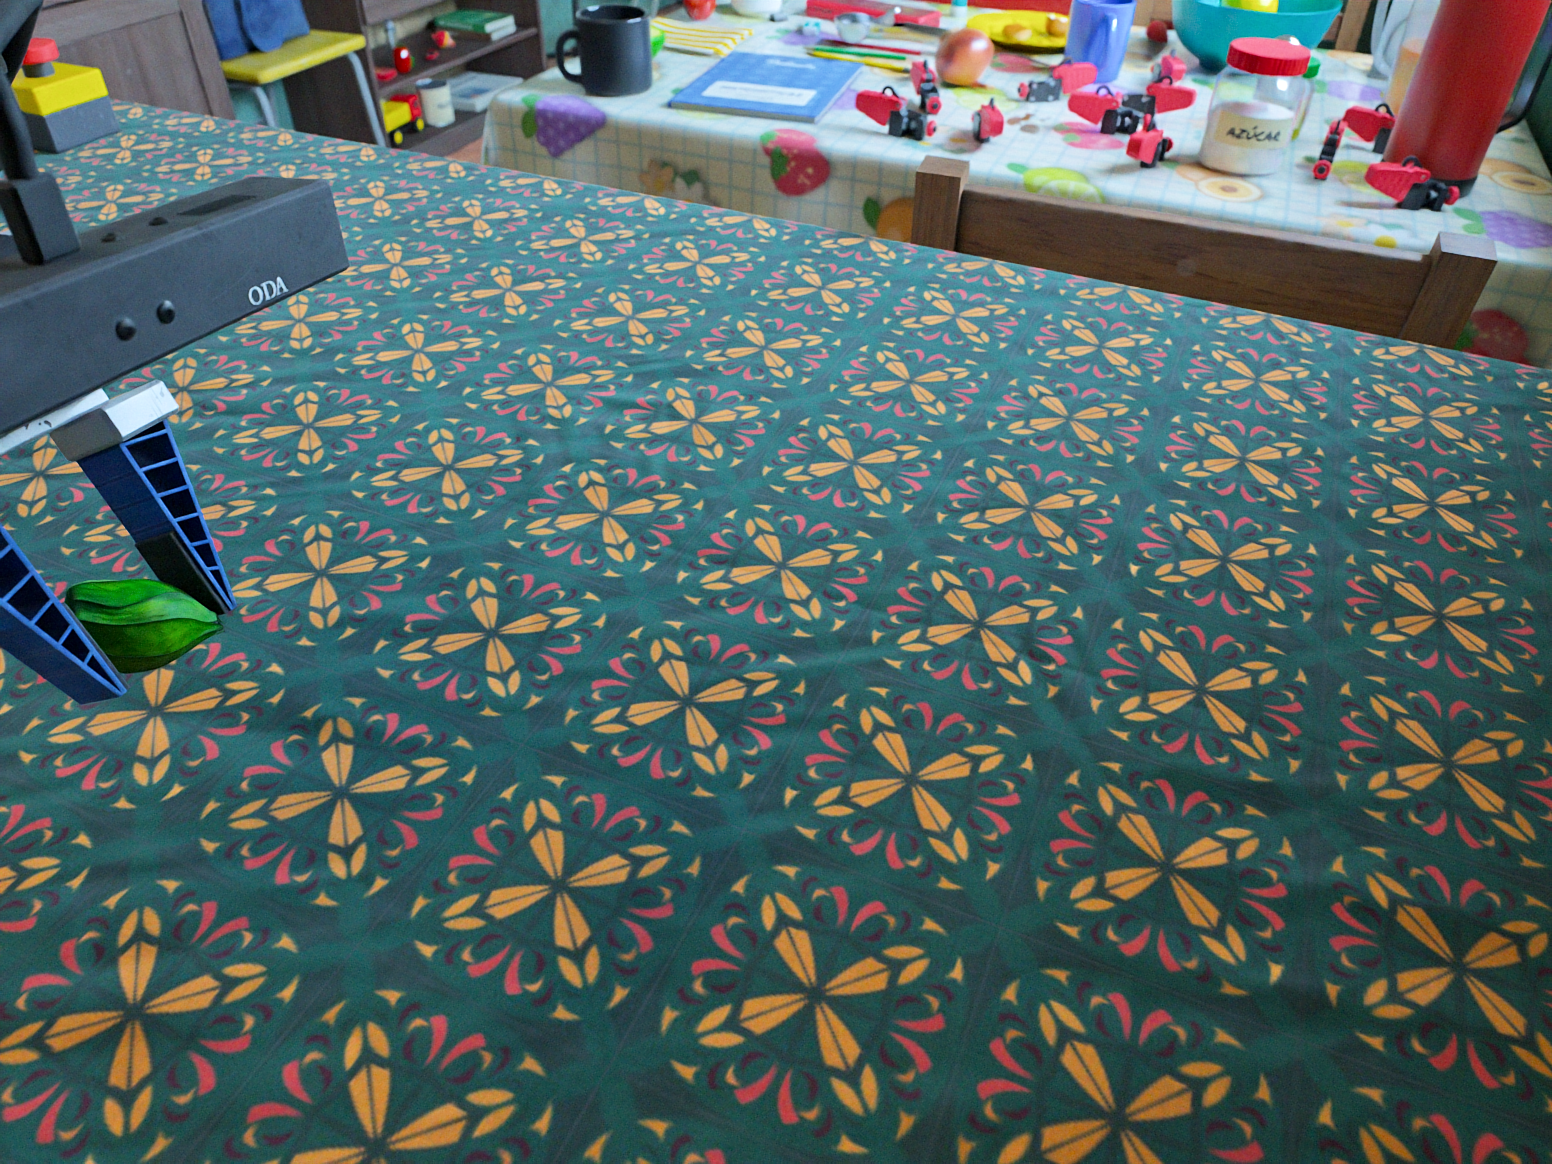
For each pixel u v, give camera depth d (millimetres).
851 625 458
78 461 339
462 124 3365
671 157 1245
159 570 352
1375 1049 317
